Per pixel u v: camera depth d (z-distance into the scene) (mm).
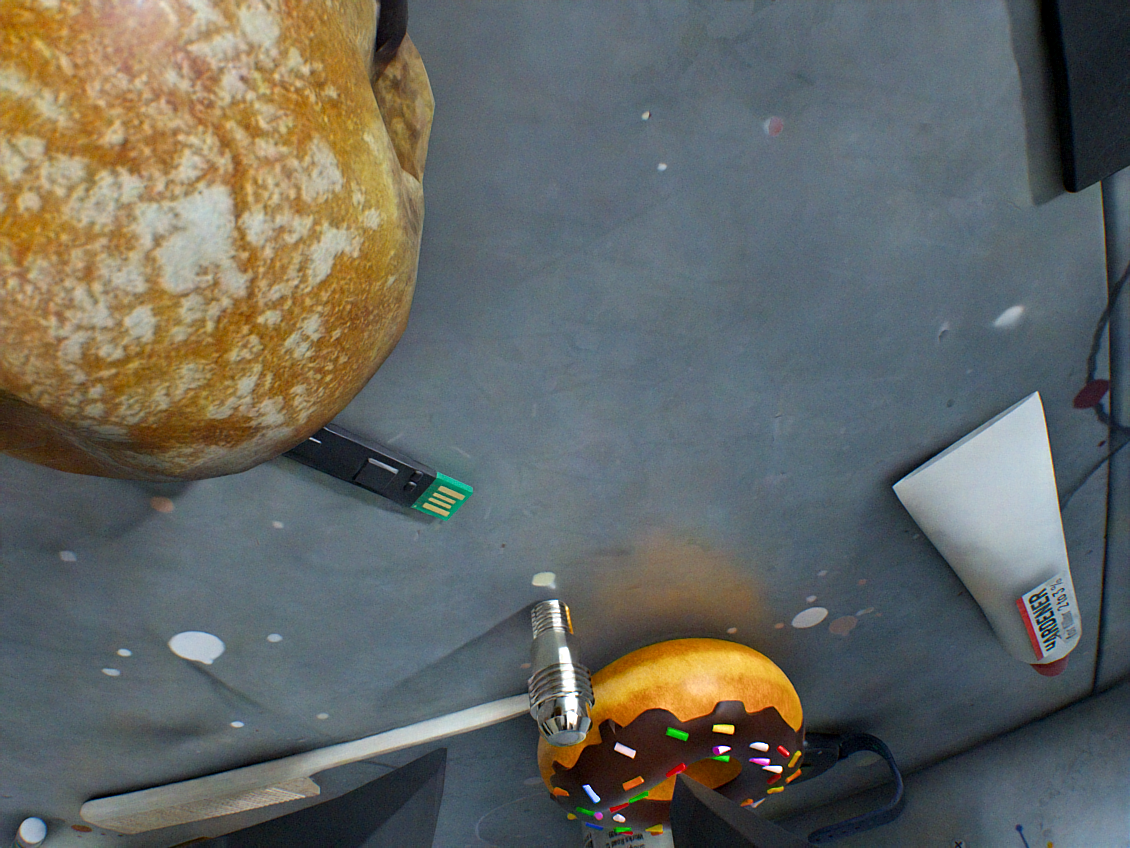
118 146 54
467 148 111
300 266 71
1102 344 154
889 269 134
